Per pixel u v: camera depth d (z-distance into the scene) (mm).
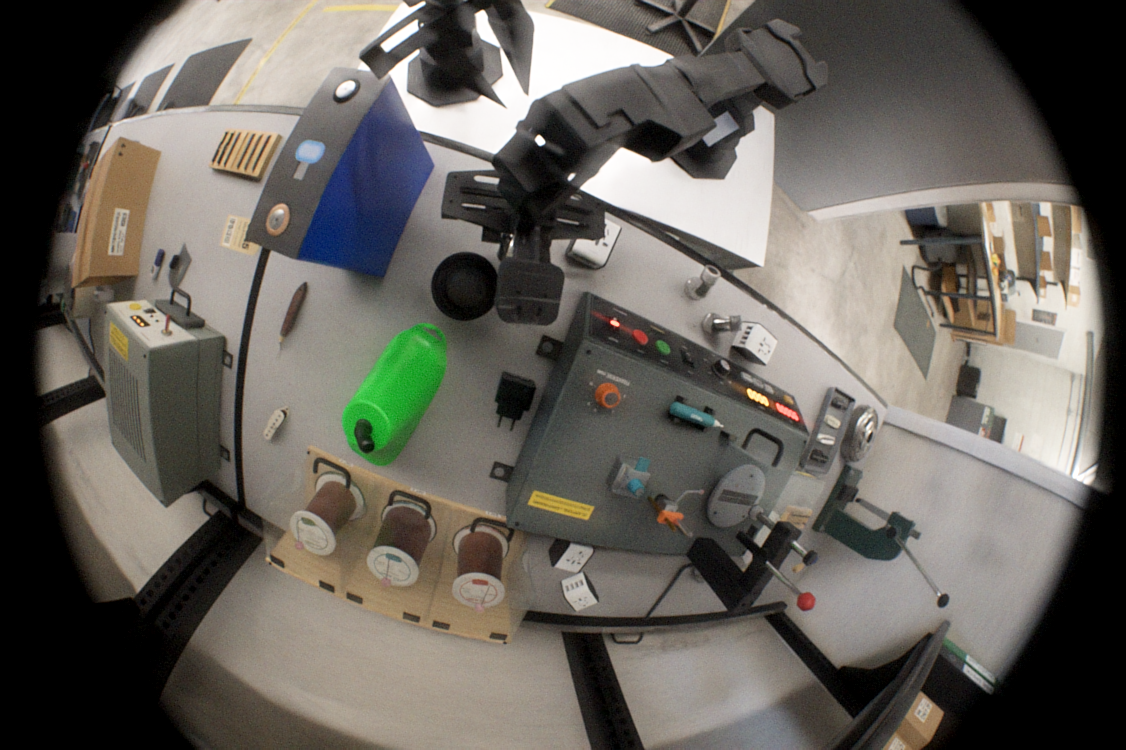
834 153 861
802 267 1415
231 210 292
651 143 188
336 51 762
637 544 420
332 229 215
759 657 624
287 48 654
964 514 337
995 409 1766
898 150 588
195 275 289
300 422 383
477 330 418
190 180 240
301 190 172
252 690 135
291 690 194
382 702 283
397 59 128
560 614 535
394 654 400
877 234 1539
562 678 492
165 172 201
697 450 408
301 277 350
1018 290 863
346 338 381
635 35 1022
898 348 1792
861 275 1542
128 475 206
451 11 124
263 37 550
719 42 702
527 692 431
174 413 220
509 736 311
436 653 450
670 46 1061
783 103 216
